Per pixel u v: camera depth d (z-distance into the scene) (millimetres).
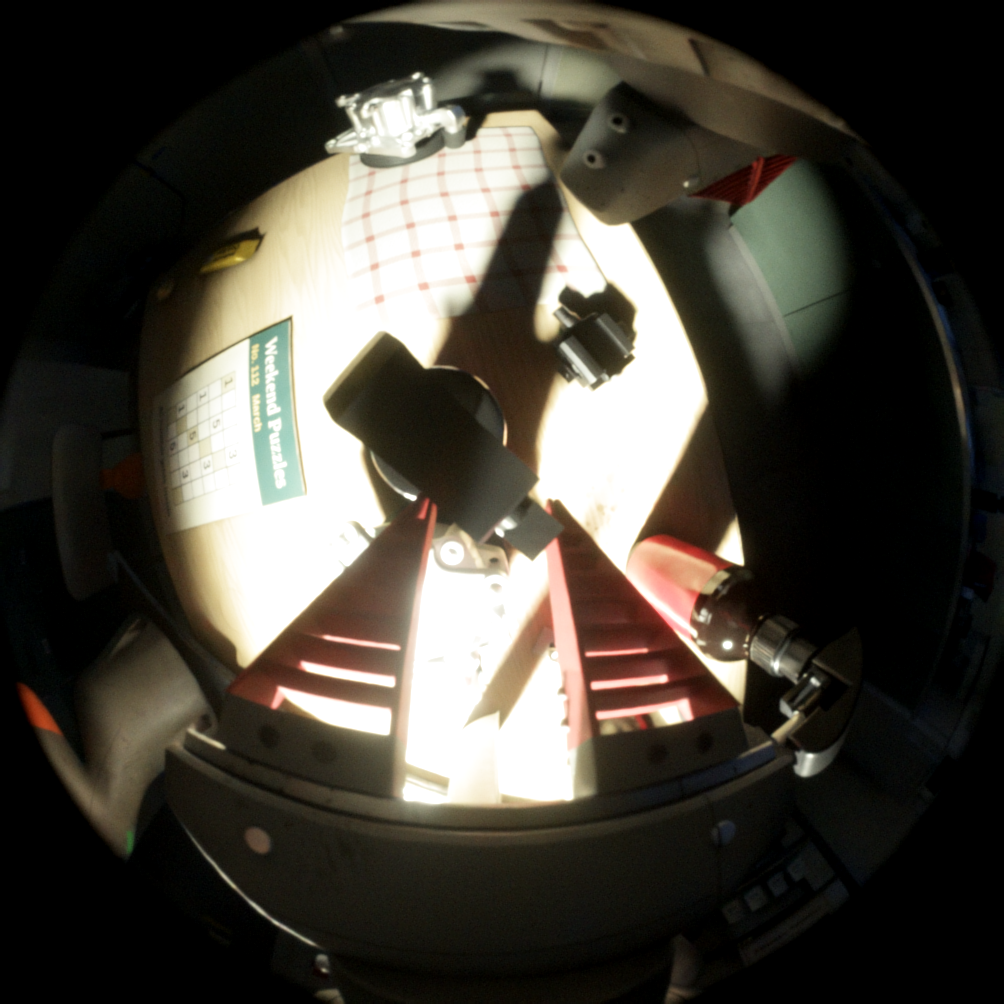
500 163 259
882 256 252
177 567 304
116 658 186
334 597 76
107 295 383
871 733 608
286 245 261
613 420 310
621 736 55
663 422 312
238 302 267
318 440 298
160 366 265
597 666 70
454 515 82
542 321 294
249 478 293
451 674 243
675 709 360
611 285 291
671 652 71
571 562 97
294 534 309
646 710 74
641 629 76
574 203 274
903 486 563
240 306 268
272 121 321
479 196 267
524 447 309
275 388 283
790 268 714
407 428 84
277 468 294
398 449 84
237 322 271
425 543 91
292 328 280
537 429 308
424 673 207
